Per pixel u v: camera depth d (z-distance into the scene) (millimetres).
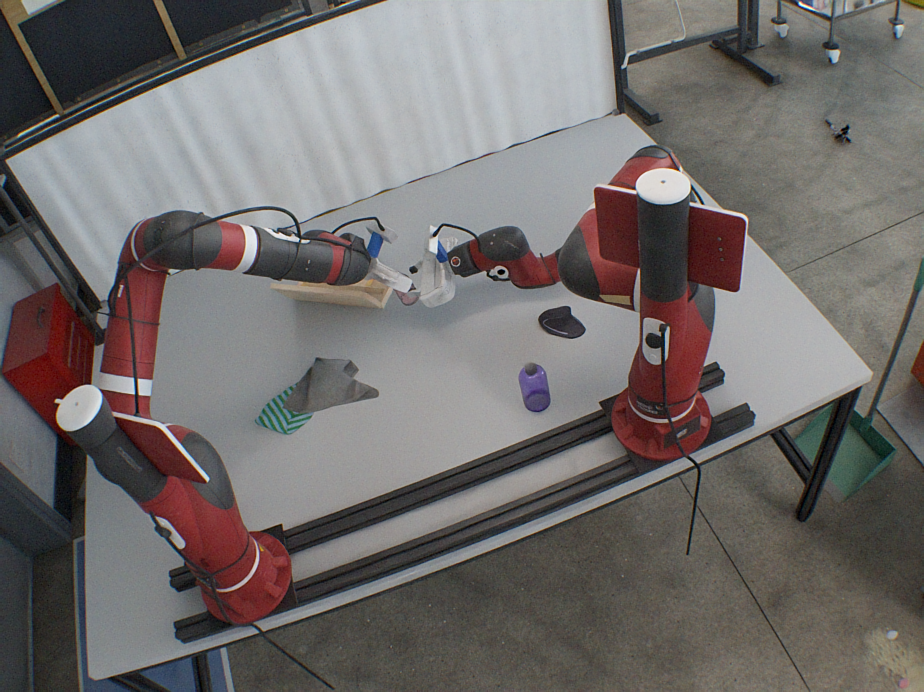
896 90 3403
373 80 2030
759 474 2163
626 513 2179
